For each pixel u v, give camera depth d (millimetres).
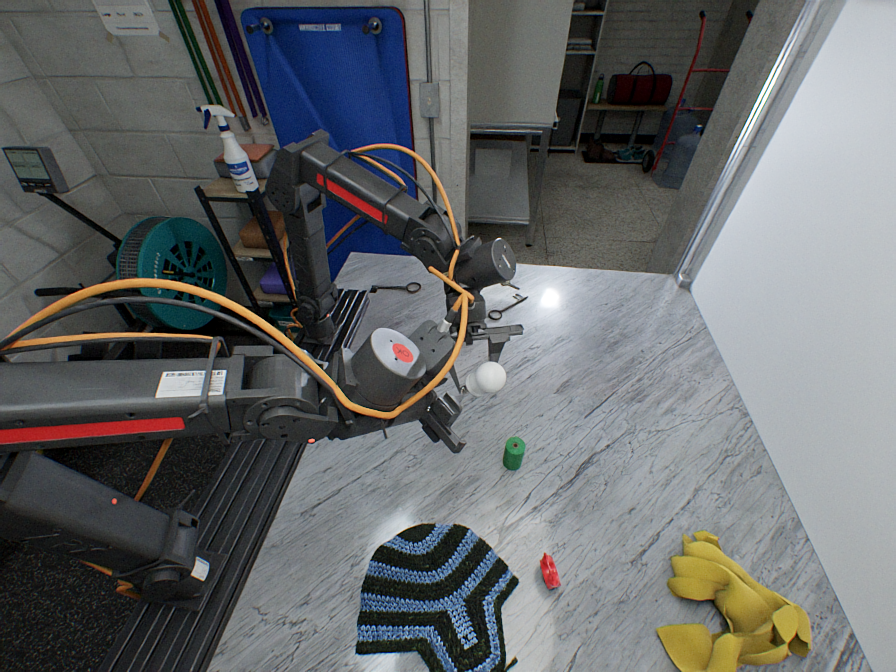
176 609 533
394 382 333
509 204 2820
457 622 530
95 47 1470
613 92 3744
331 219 1802
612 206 3270
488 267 533
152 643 502
